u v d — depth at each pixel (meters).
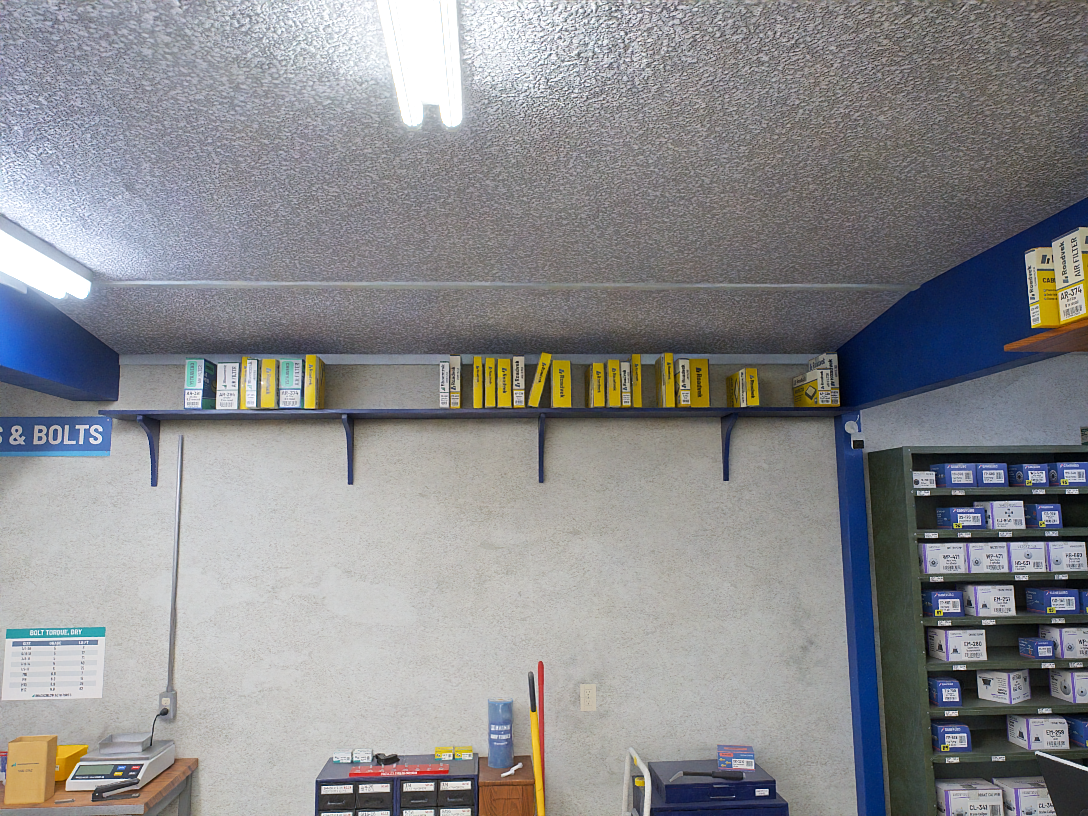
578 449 3.765
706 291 3.117
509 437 3.754
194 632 3.562
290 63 1.520
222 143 1.843
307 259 2.689
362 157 1.924
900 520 3.536
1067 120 1.782
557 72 1.562
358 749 3.490
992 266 2.640
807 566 3.757
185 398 3.449
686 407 3.588
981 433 3.889
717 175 2.052
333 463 3.692
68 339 3.234
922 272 2.922
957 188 2.155
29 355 2.958
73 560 3.571
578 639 3.654
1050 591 3.466
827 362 3.627
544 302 3.191
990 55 1.521
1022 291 2.493
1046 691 3.632
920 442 3.866
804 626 3.720
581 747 3.594
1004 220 2.400
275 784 3.500
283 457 3.682
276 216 2.298
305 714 3.544
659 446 3.790
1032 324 2.056
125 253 2.605
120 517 3.606
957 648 3.420
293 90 1.617
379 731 3.553
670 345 3.713
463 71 1.555
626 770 3.543
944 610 3.424
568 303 3.205
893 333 3.285
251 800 3.486
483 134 1.815
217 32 1.420
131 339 3.499
